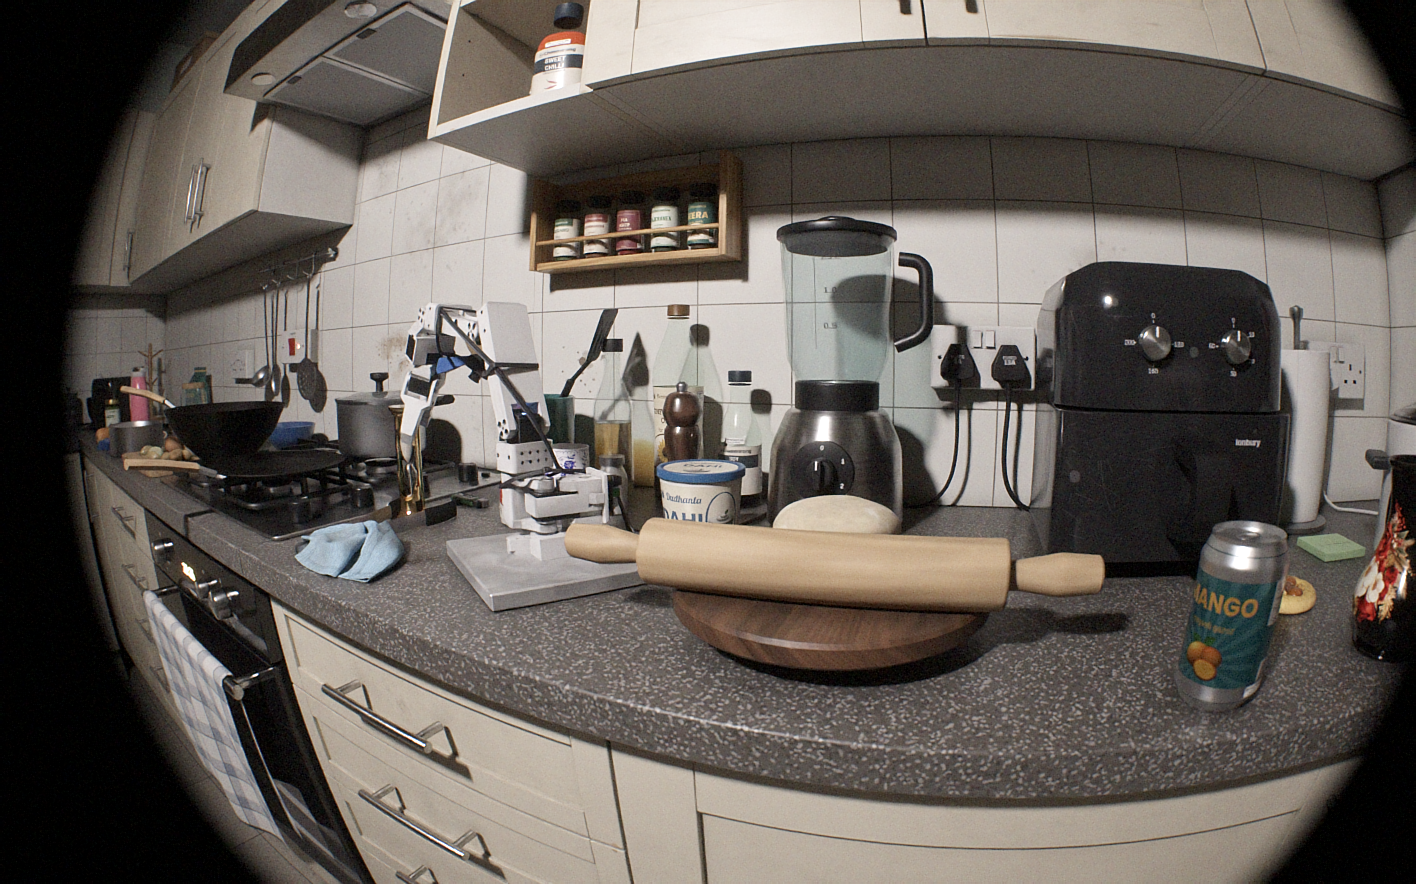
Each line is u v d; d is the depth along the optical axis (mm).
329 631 506
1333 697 240
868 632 384
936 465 897
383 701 495
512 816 445
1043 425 671
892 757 312
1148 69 534
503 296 1110
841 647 367
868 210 904
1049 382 617
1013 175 835
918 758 308
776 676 405
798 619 409
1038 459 703
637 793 397
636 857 405
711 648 449
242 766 561
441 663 414
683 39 642
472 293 1135
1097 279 529
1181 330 489
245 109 999
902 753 310
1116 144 781
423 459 1103
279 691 540
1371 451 426
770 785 364
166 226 1189
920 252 886
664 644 453
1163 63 509
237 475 647
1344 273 661
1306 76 422
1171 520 491
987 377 835
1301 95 462
